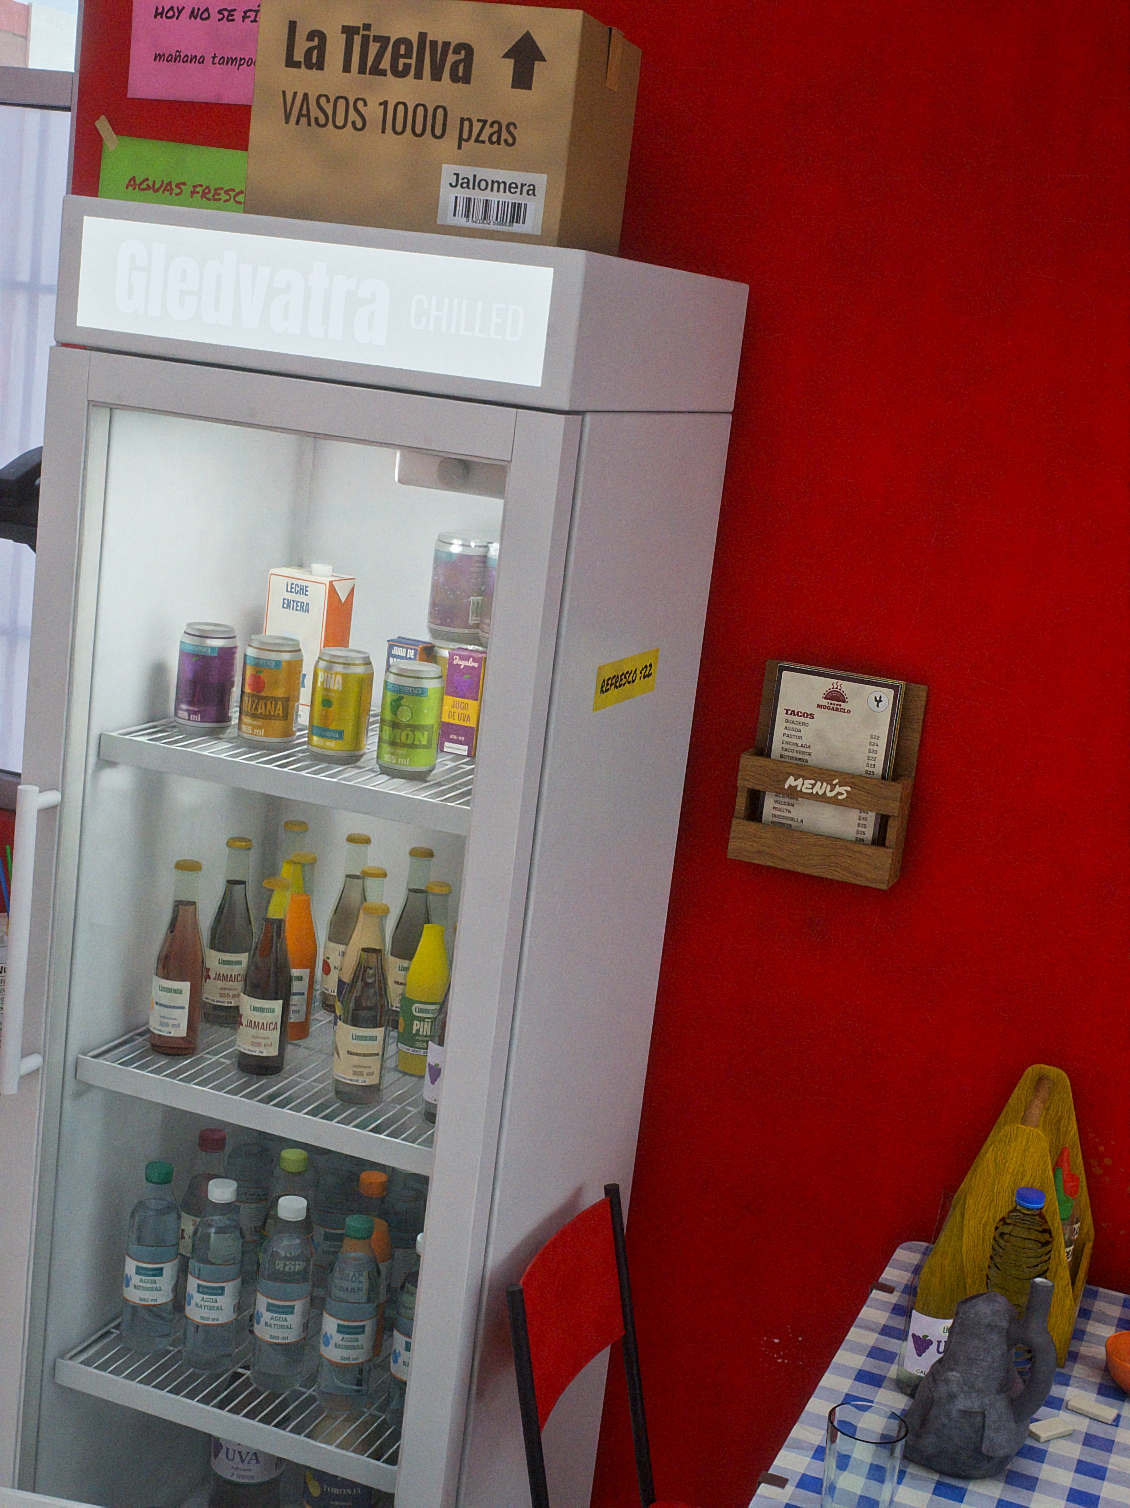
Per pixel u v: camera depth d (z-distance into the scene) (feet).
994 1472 6.740
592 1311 7.873
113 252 7.037
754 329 8.281
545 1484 7.173
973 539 8.094
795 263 8.184
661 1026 8.867
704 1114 8.856
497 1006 6.929
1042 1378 6.613
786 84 8.094
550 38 6.993
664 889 8.489
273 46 7.242
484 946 6.910
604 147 7.417
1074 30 7.688
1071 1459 6.936
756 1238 8.854
